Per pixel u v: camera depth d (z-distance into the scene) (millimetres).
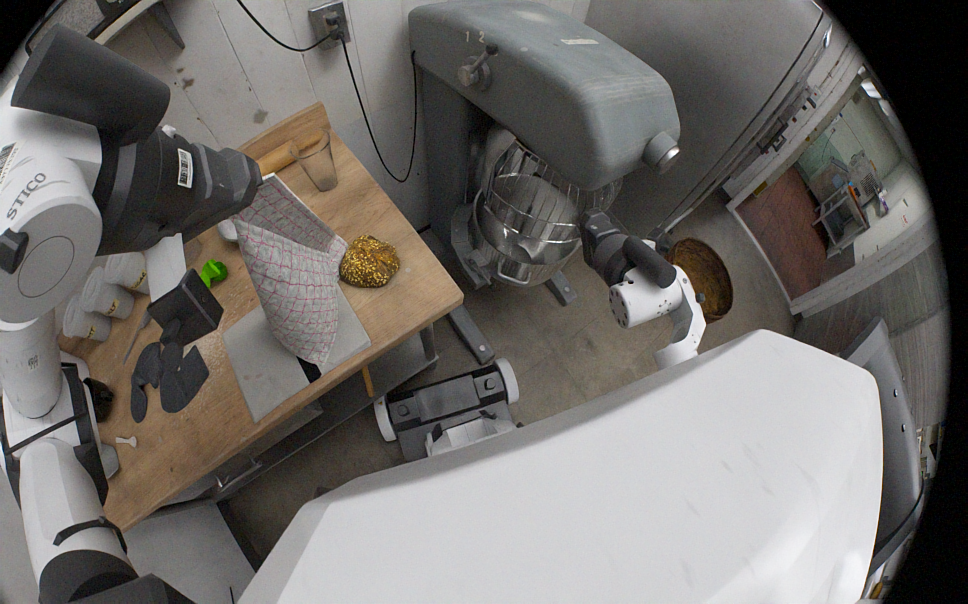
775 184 1920
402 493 66
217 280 587
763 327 1479
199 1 213
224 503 1238
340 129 764
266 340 565
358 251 567
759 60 272
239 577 982
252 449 633
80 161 51
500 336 1477
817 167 1679
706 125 617
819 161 1578
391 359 1225
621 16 556
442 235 1394
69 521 72
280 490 1299
